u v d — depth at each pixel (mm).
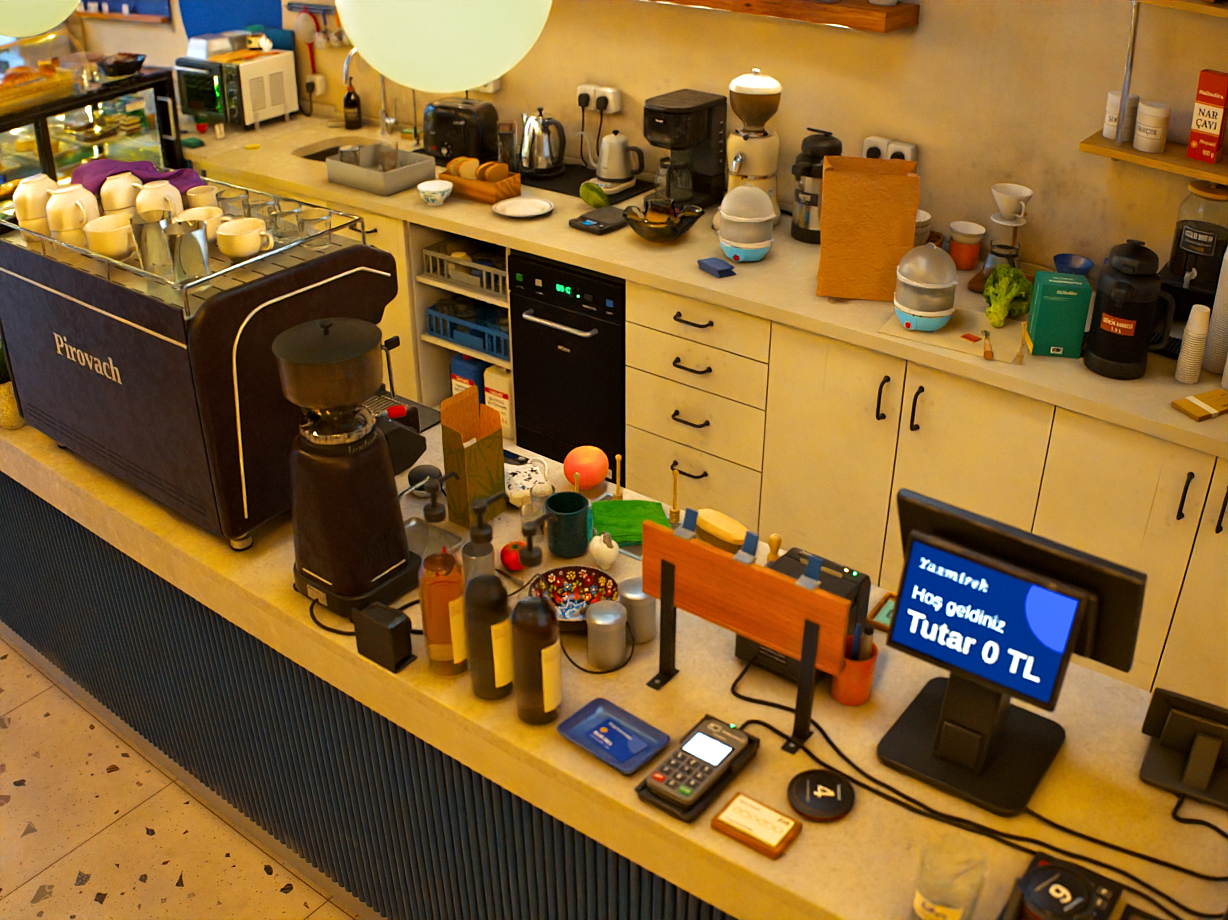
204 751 2718
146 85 4515
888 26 3250
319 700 2238
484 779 1990
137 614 2632
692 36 3889
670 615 1883
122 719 3004
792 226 3725
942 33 3371
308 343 1893
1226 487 2690
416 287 4196
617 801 1716
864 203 3175
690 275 3455
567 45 4210
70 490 2494
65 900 2603
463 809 2083
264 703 2396
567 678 1947
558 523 2186
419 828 2222
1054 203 3383
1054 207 3389
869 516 3379
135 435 2221
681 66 3964
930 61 3432
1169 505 2802
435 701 1903
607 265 3557
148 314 2008
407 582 2128
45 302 2252
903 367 3115
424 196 3982
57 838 2768
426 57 1661
